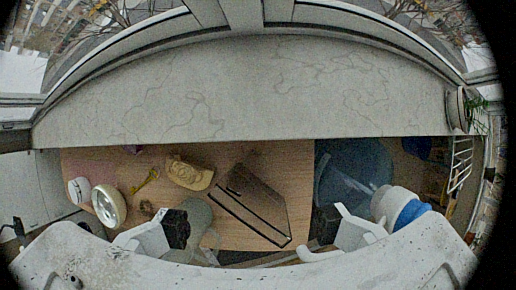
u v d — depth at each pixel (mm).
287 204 434
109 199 410
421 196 1029
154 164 475
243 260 1044
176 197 472
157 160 473
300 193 428
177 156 419
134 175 489
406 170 1069
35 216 379
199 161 456
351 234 69
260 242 449
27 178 393
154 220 81
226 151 445
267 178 436
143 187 487
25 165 387
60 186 897
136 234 66
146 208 491
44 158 701
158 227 77
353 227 68
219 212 458
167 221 81
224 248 465
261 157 435
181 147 460
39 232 443
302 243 434
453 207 395
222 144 445
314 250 486
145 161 479
